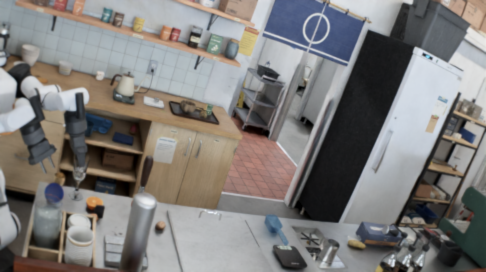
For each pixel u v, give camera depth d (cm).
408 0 387.2
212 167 304.3
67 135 253.6
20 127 126.1
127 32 273.0
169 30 289.8
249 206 396.0
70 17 251.6
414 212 491.1
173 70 321.0
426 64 322.6
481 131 531.4
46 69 264.4
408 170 363.7
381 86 346.8
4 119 118.4
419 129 348.6
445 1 390.7
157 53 310.2
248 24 308.1
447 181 540.5
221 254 153.1
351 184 355.9
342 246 199.4
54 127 243.0
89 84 273.0
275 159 548.7
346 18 361.9
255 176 470.3
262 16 334.3
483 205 238.7
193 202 309.5
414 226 471.5
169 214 164.9
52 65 277.2
